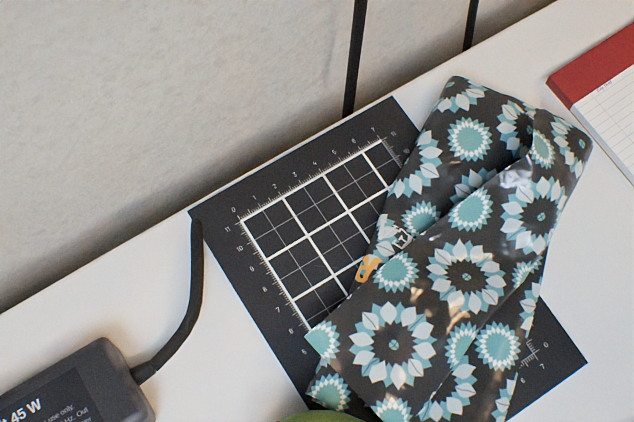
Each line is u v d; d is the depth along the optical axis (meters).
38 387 0.367
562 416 0.397
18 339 0.404
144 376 0.382
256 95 0.475
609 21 0.484
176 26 0.374
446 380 0.395
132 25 0.354
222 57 0.419
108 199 0.476
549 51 0.475
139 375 0.382
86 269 0.419
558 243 0.430
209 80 0.431
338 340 0.384
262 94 0.478
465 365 0.398
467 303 0.391
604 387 0.403
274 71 0.463
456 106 0.434
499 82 0.466
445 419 0.385
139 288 0.416
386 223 0.415
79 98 0.376
